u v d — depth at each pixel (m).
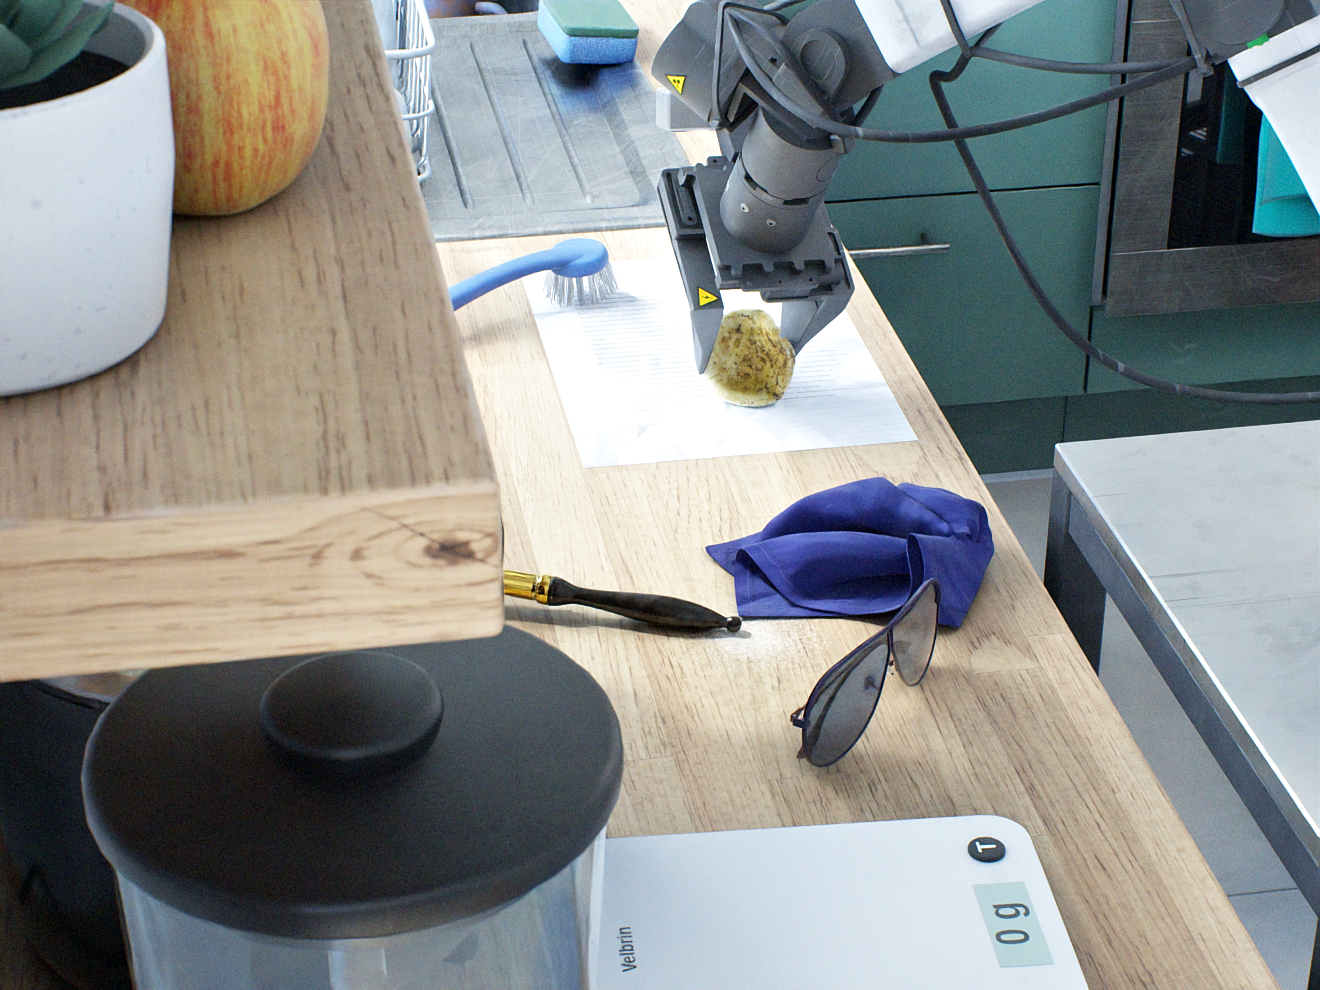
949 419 3.459
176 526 0.566
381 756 0.718
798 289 1.657
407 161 0.730
